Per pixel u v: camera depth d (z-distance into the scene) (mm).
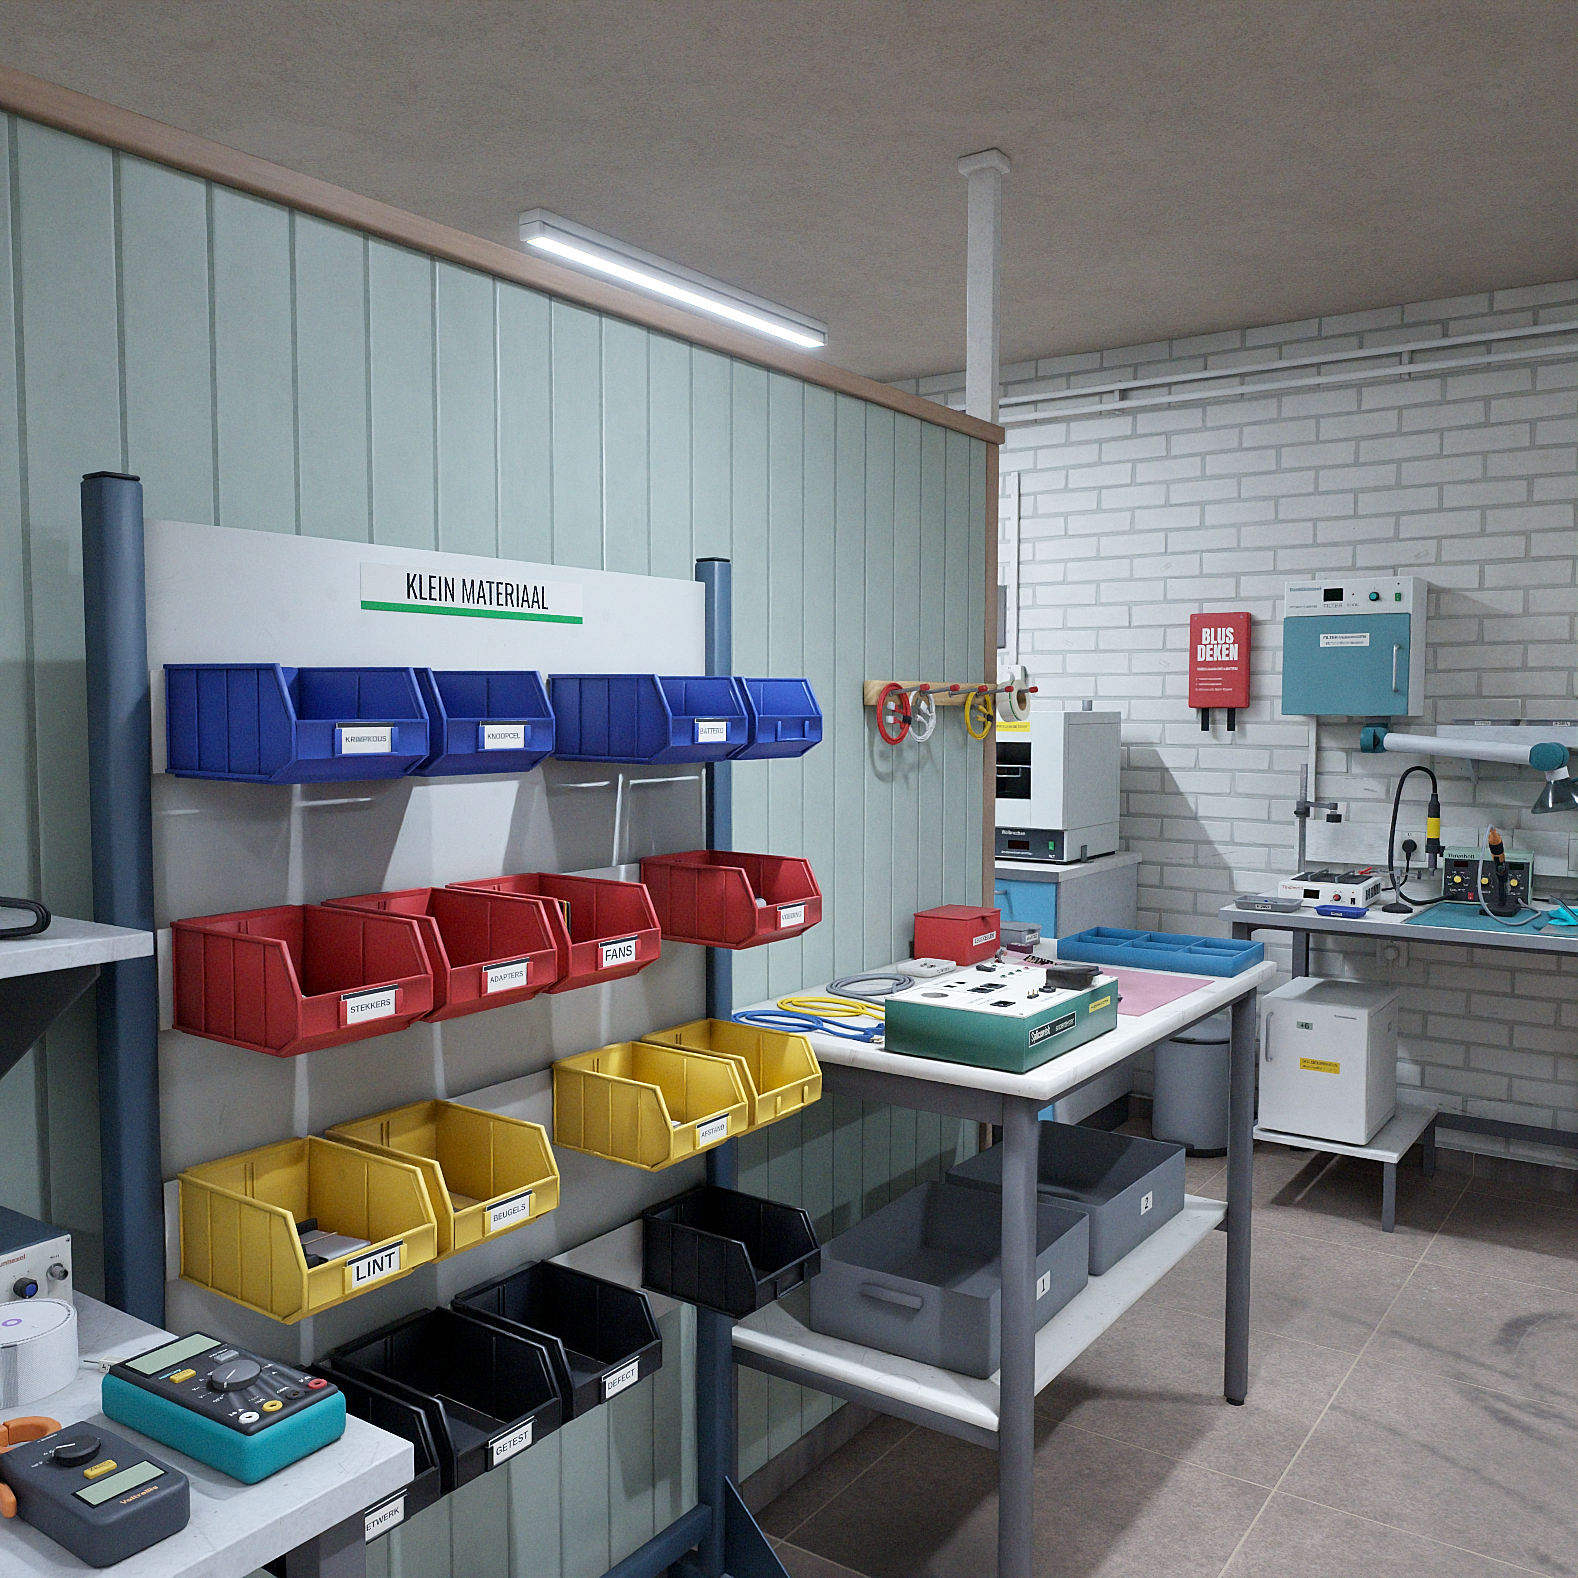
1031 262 3596
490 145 2848
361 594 1492
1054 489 4600
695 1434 2185
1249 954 2551
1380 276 3709
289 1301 1238
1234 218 3269
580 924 1662
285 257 1511
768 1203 1940
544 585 1713
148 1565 864
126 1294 1289
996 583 2913
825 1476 2422
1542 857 3800
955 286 3803
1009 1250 1849
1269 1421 2610
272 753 1211
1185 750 4393
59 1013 1196
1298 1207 3723
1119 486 4475
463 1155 1554
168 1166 1335
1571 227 3327
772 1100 1791
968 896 2866
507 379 1779
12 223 1279
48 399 1311
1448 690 3952
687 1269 1845
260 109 2677
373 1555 1674
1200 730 4362
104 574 1247
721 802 1991
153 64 2489
